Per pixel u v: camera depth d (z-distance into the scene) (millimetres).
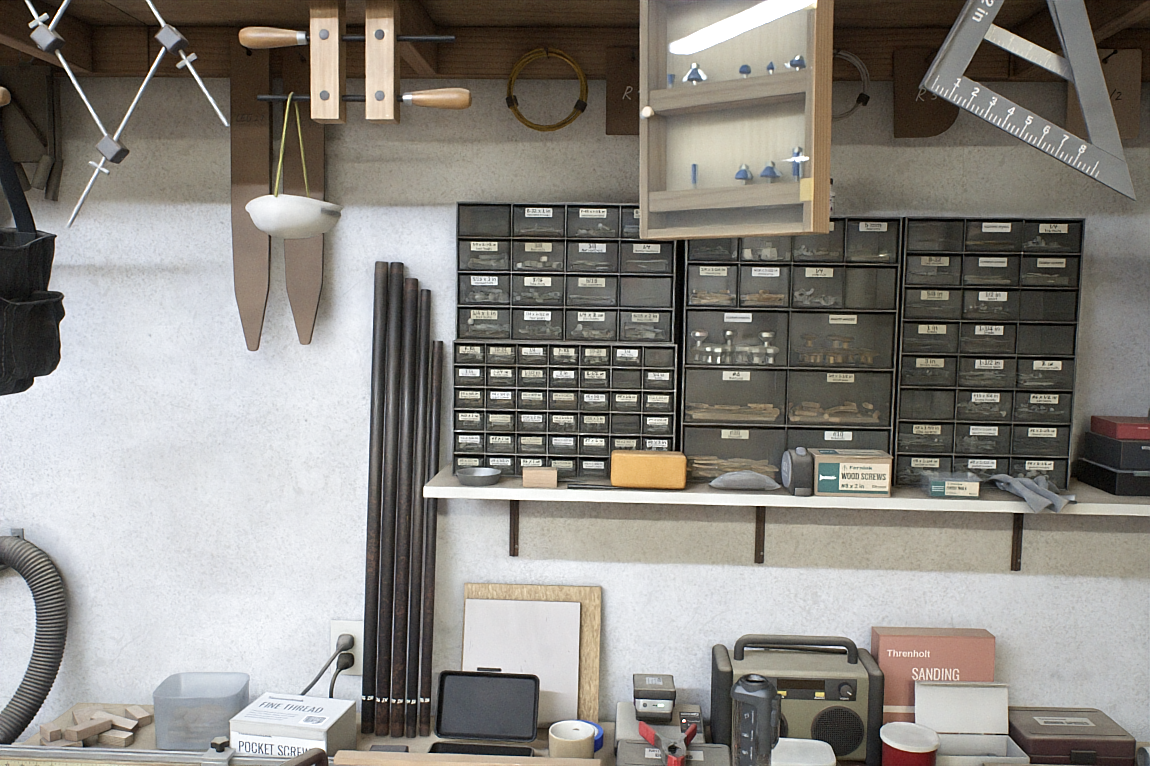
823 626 1952
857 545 1935
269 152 1847
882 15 1733
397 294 1902
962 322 1879
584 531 1960
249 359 1963
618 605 1969
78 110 1936
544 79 1886
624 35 1833
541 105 1890
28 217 1534
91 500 2006
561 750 1660
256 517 1991
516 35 1843
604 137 1890
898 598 1940
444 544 1976
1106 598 1919
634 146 1888
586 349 1774
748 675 1293
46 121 1861
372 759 1606
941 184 1866
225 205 1938
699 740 1786
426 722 1867
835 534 1935
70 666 2040
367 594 1883
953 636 1848
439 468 1963
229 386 1970
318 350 1954
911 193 1870
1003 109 1217
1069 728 1779
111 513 2006
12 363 1386
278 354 1959
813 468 1689
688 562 1955
